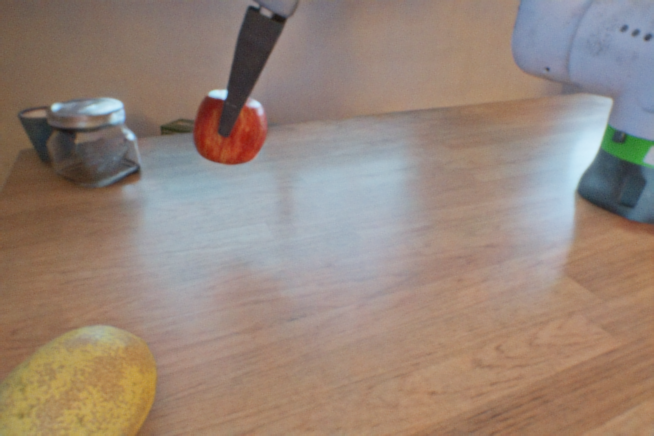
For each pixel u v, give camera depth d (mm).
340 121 871
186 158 675
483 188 604
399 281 413
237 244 463
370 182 613
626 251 470
